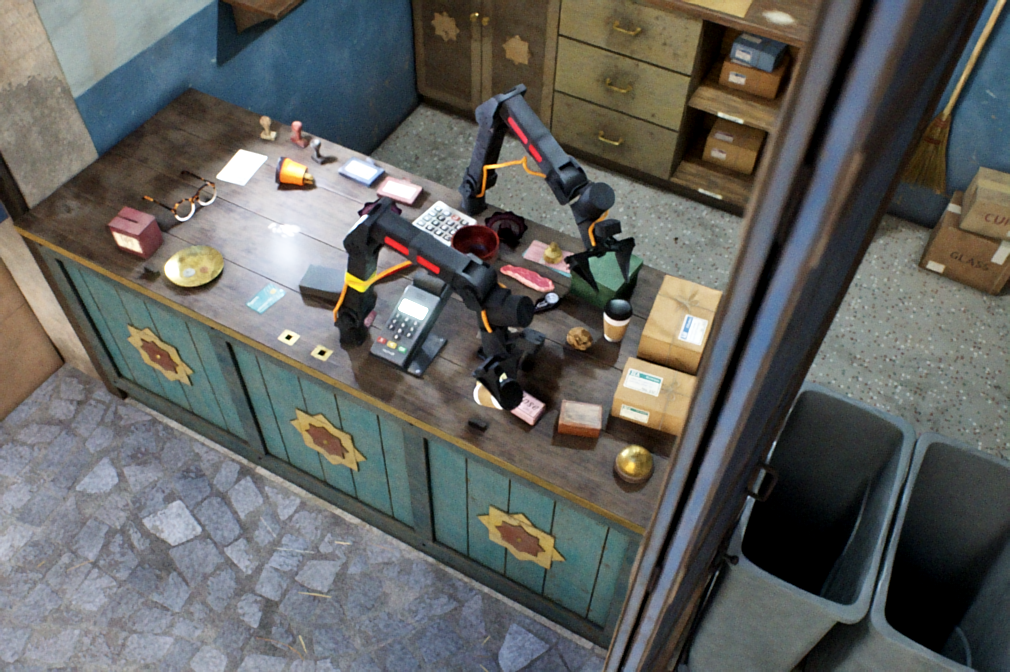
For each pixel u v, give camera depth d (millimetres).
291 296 2148
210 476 2805
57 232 2266
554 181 1928
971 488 1962
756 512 2390
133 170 2423
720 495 873
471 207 2324
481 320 1736
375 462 2310
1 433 2883
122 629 2490
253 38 2845
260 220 2312
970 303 3345
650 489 1837
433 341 2063
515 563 2321
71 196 2352
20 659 2431
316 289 2130
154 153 2470
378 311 2125
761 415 840
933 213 3544
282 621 2515
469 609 2549
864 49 438
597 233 1877
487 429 1920
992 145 3239
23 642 2459
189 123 2557
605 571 2096
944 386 3095
